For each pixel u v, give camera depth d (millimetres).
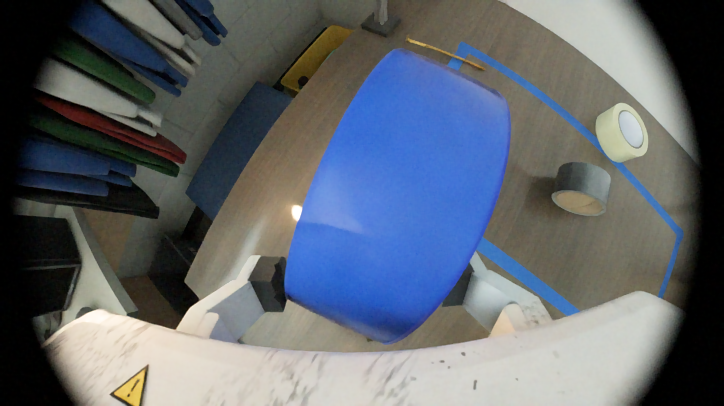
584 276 296
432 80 64
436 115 58
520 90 349
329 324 342
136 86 301
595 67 332
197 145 978
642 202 289
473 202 54
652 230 278
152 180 822
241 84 1004
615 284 282
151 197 857
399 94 59
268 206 376
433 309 60
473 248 54
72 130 237
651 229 278
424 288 59
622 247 288
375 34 395
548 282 307
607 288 284
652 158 292
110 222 635
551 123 335
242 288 74
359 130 57
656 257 269
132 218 736
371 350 330
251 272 81
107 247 654
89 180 303
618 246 290
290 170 379
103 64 224
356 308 69
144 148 405
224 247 378
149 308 822
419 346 322
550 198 322
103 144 304
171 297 874
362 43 395
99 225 590
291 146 384
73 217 398
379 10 348
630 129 285
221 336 58
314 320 346
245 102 923
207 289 373
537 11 338
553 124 335
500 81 356
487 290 67
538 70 349
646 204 286
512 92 351
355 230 58
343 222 59
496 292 64
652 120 299
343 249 60
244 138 899
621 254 287
